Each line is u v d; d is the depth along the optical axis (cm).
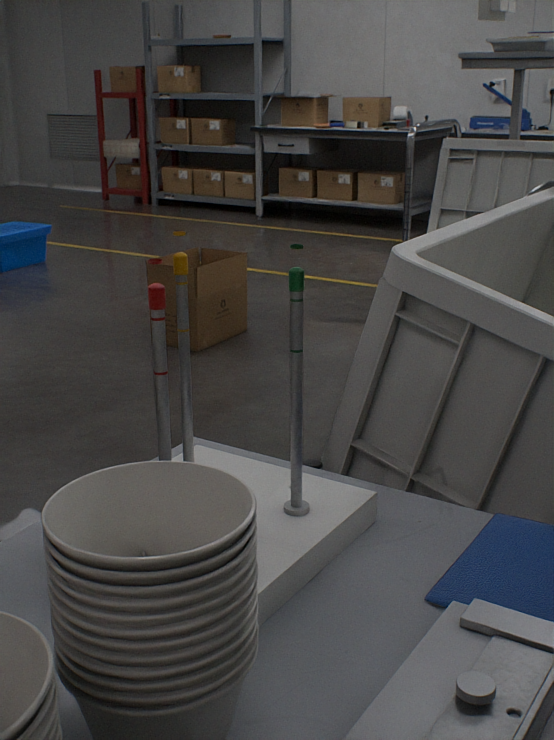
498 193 287.1
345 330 423.5
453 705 54.5
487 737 51.8
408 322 96.5
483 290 89.6
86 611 46.2
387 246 625.0
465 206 290.7
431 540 76.7
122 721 48.5
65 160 940.0
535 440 92.2
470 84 687.7
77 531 52.5
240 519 51.9
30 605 67.8
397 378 99.1
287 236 665.4
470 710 54.0
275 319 443.0
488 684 54.6
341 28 732.4
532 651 59.5
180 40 759.2
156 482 55.5
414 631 64.3
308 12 744.4
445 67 694.7
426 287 92.0
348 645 62.8
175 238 660.3
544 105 662.4
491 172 288.4
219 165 835.4
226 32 792.2
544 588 68.5
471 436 96.1
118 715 48.1
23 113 954.7
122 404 331.0
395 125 687.3
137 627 46.1
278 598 66.8
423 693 56.1
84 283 521.2
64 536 51.0
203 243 640.4
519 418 92.1
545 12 644.4
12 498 258.4
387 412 101.0
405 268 92.7
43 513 49.1
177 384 351.8
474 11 671.2
